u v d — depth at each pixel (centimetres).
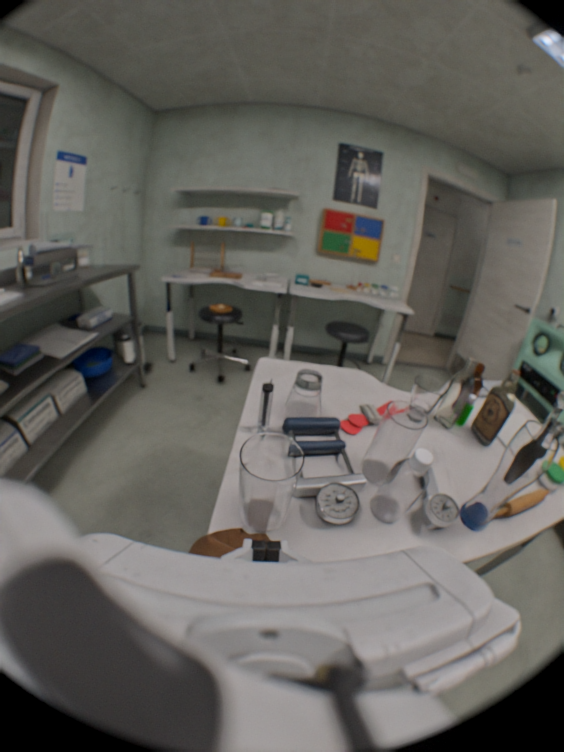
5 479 55.9
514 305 144.6
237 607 6.2
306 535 28.3
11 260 84.5
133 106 131.1
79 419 101.8
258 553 12.4
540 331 109.0
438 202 281.1
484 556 20.7
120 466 106.2
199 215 209.4
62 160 94.6
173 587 6.6
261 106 160.1
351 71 95.0
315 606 6.2
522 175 127.5
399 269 212.5
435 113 112.6
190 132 174.0
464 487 34.1
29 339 98.0
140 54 71.9
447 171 164.3
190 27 56.5
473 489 33.3
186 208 207.1
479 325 199.5
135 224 201.9
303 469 39.7
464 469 38.3
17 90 37.3
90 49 49.6
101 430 125.0
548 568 37.4
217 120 168.2
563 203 88.1
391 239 202.0
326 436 47.8
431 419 54.0
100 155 125.7
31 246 71.9
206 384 186.9
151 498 94.4
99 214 150.0
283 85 126.6
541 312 133.0
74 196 118.1
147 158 183.9
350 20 47.4
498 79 43.9
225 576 8.1
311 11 45.5
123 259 197.6
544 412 118.7
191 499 98.8
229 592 6.9
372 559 9.3
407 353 286.1
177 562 8.6
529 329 120.3
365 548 26.0
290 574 8.6
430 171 167.3
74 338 110.0
